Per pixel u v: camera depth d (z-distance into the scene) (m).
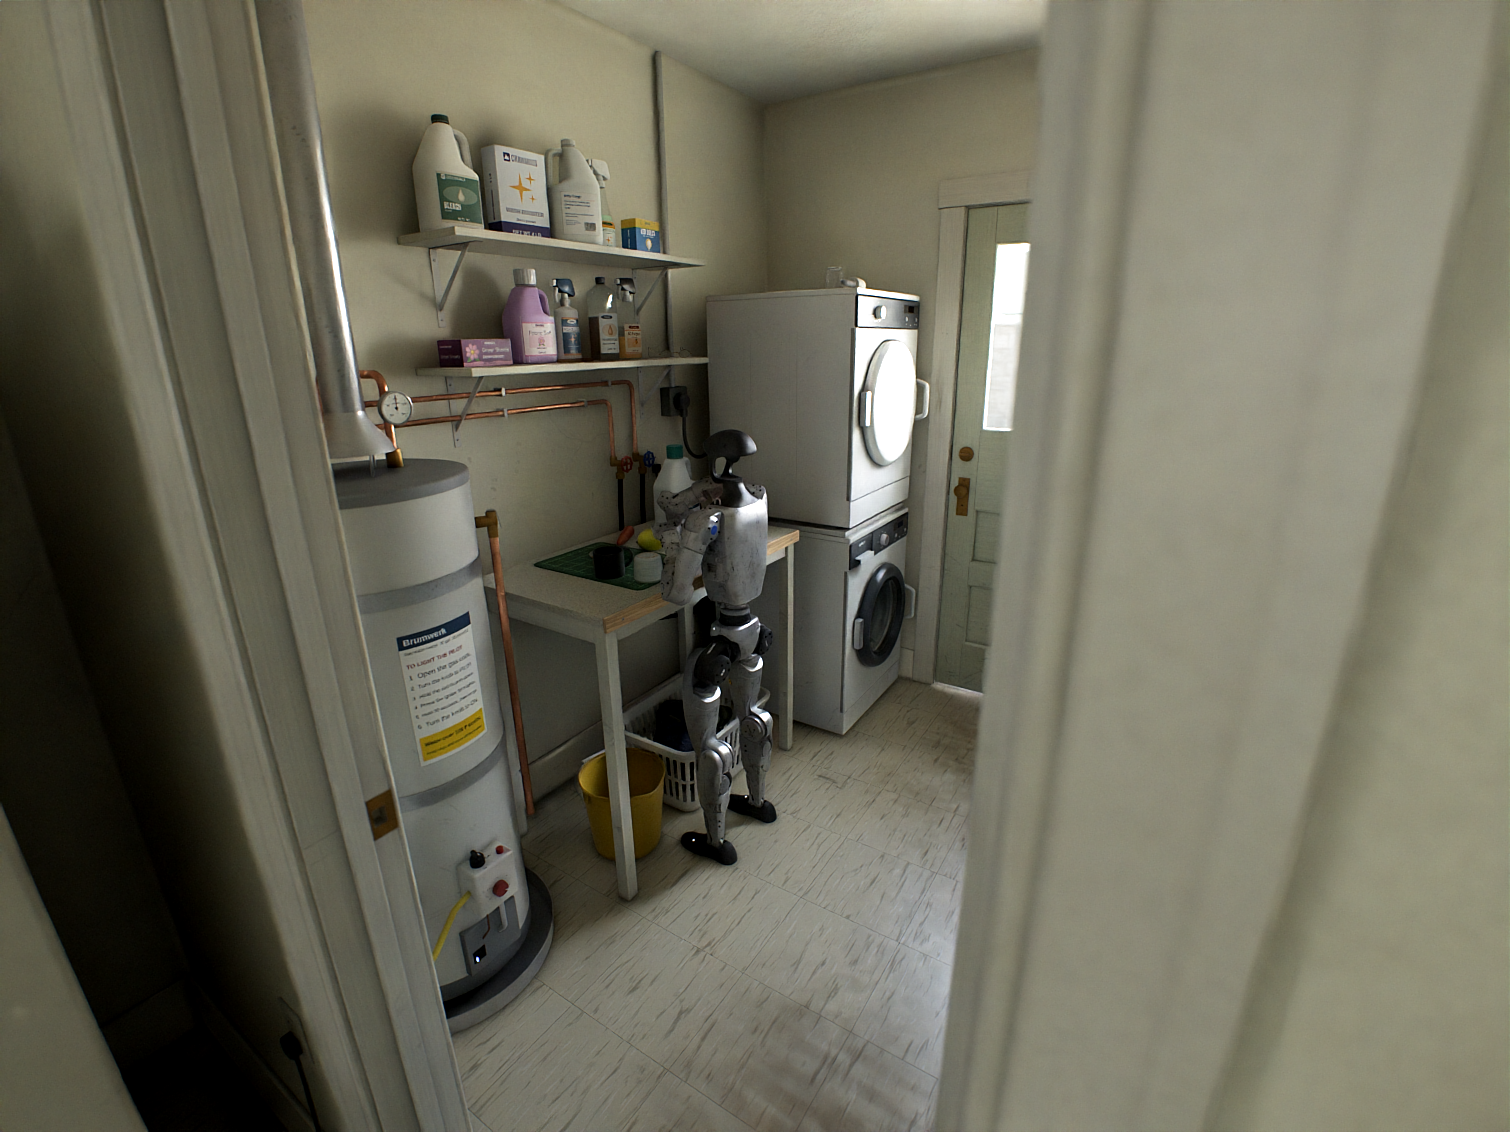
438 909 1.555
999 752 0.432
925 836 2.236
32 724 1.284
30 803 1.296
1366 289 0.176
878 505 2.727
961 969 0.492
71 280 0.792
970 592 3.039
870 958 1.790
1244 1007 0.243
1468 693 0.200
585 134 2.181
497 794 1.641
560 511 2.349
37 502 1.199
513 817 1.742
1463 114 0.157
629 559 2.048
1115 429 0.225
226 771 0.945
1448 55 0.156
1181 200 0.198
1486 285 0.176
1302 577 0.201
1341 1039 0.244
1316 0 0.170
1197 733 0.233
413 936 1.004
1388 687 0.211
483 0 1.819
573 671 2.519
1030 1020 0.303
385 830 0.939
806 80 2.650
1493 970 0.213
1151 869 0.254
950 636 3.129
